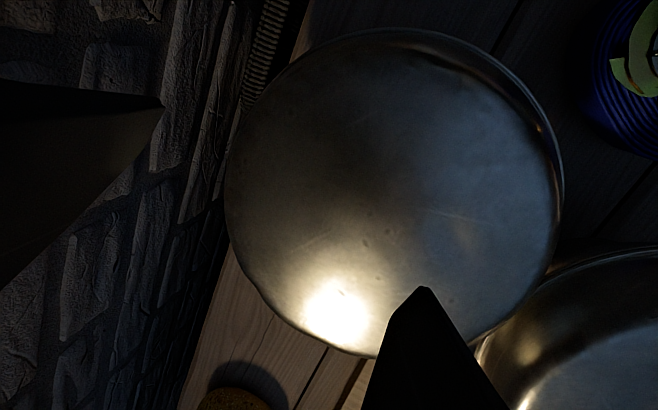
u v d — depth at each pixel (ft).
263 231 0.414
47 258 0.658
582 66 0.458
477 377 0.190
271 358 0.872
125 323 1.102
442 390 0.197
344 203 0.371
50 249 0.658
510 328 0.454
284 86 0.362
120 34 0.599
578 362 0.384
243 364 0.901
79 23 0.521
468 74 0.321
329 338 0.451
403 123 0.336
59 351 0.842
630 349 0.365
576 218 0.605
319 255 0.400
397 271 0.384
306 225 0.392
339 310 0.425
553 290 0.431
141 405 1.631
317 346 0.826
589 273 0.417
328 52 0.356
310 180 0.374
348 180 0.362
